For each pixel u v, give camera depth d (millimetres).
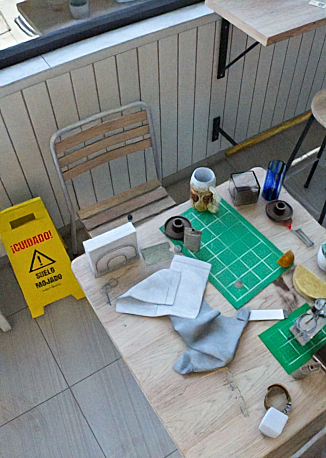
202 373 1108
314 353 1130
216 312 1177
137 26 1705
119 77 1752
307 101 2659
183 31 1762
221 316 1201
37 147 1770
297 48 2239
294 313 1200
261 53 2116
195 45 1851
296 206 1430
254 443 1002
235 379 1097
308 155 2607
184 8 1791
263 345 1150
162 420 1040
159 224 1394
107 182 2165
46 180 1927
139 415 1739
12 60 1553
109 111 1642
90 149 1707
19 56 1557
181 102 2055
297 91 2520
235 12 1598
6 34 3524
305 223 1388
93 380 1827
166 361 1129
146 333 1177
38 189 1937
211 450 996
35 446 1665
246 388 1083
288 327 1176
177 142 2250
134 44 1673
